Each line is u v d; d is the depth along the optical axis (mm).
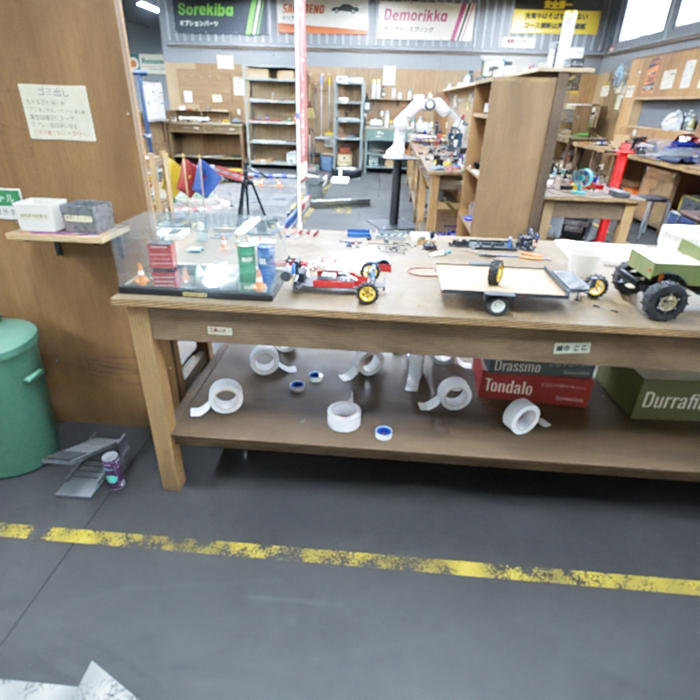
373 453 1585
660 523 1631
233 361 2041
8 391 1597
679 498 1738
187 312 1377
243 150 9344
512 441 1606
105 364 1895
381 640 1250
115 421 2024
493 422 1700
